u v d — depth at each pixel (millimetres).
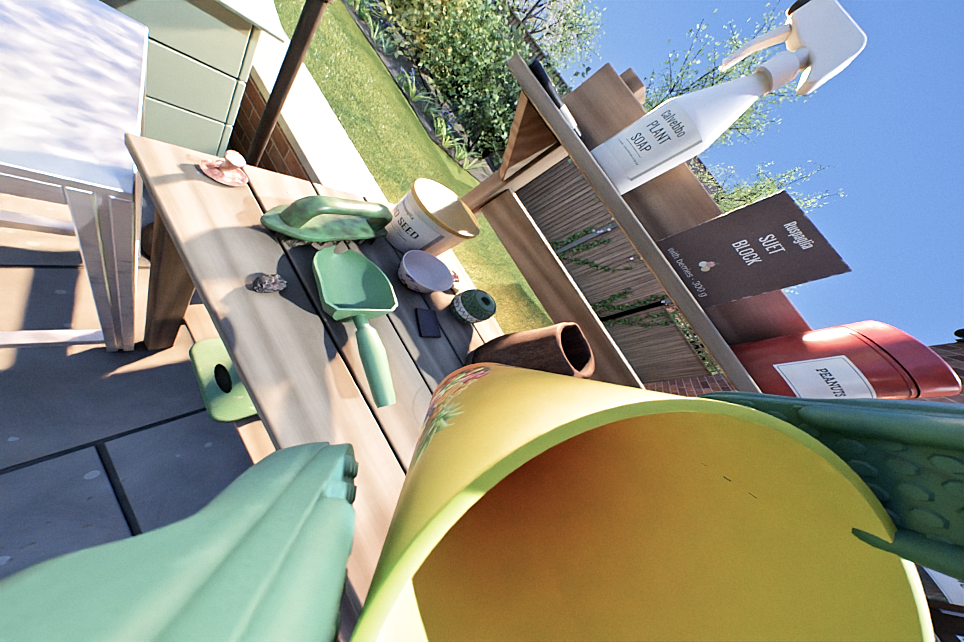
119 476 586
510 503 100
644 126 291
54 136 245
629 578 66
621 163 308
